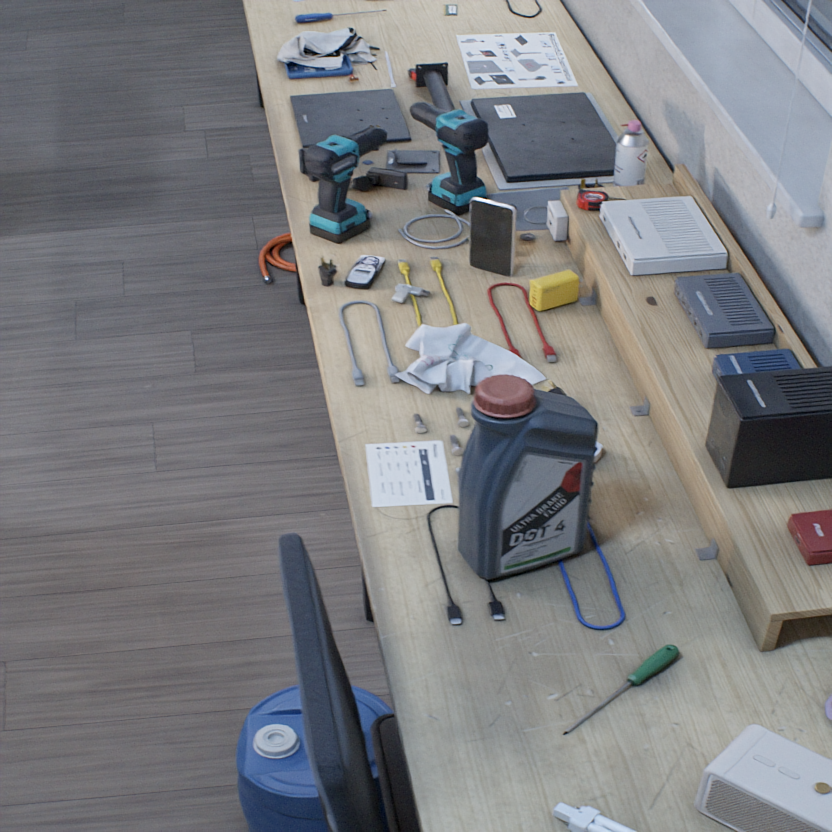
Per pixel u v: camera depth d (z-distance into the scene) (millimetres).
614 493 2166
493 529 1935
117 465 3390
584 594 2008
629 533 2100
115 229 4184
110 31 5247
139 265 4037
